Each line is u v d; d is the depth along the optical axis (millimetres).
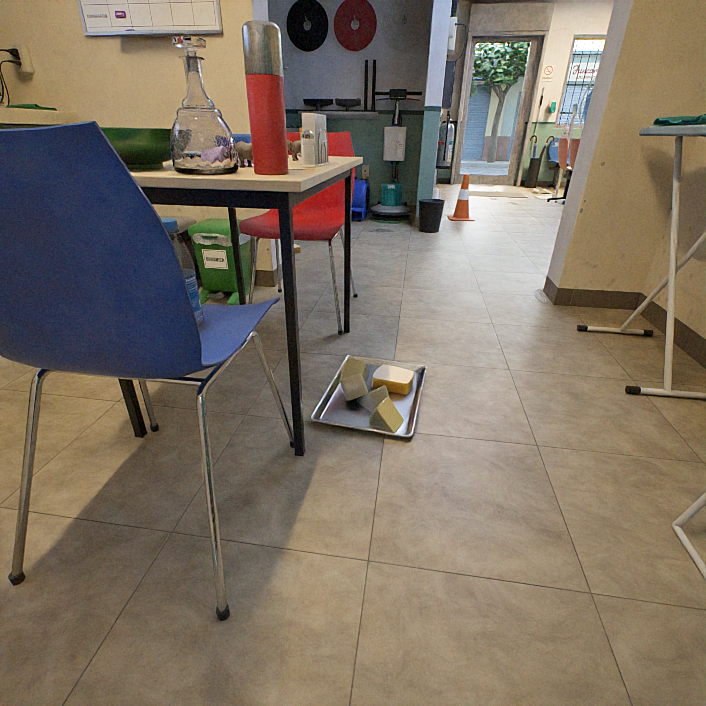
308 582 856
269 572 874
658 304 2026
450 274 2757
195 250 2165
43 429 1279
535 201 5889
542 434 1291
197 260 2195
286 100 4456
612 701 683
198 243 2138
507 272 2815
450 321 2063
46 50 2065
